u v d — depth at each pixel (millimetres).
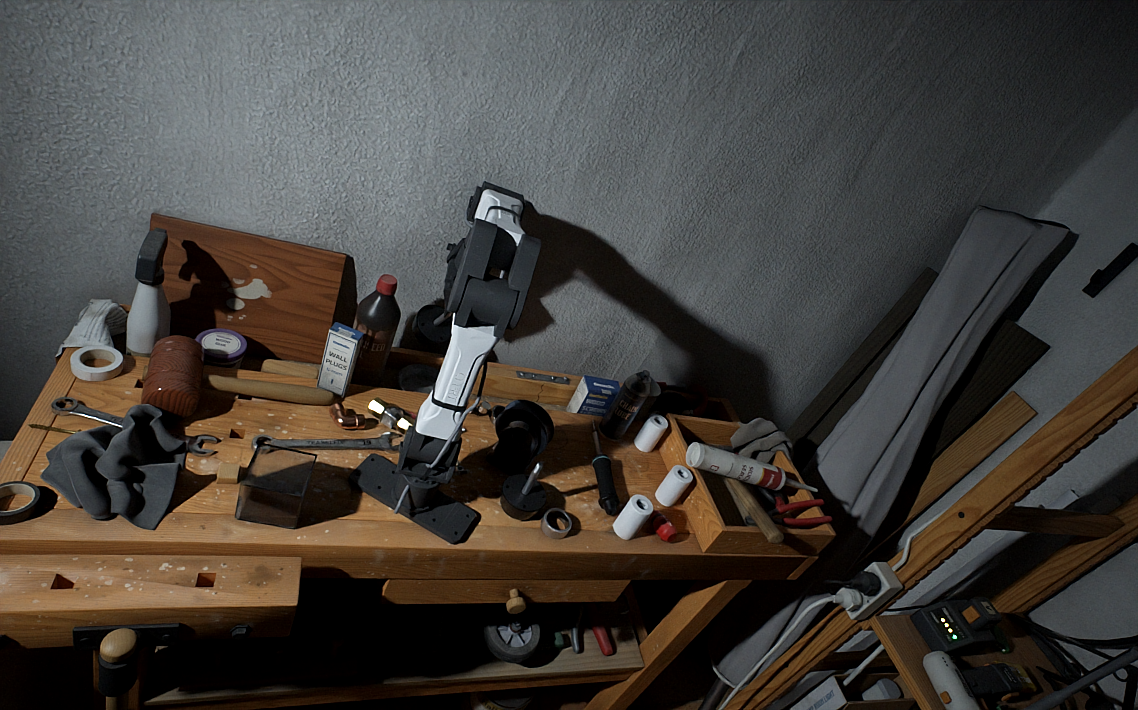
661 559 1156
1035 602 1370
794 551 1273
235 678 1120
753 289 1464
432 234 1179
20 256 1029
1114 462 1323
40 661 1049
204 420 975
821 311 1567
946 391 1488
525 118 1080
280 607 814
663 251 1330
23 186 965
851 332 1644
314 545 892
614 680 1527
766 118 1187
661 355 1529
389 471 1027
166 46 891
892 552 1736
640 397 1263
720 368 1612
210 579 817
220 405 1007
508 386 1348
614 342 1467
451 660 1314
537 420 1080
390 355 1279
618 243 1293
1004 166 1407
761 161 1249
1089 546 1292
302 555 900
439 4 939
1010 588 1408
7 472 806
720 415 1623
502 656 1284
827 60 1140
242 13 886
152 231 977
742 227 1342
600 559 1104
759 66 1119
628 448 1334
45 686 1072
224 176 1021
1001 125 1330
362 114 1014
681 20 1035
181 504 860
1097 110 1364
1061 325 1451
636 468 1295
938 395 1478
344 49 946
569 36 1010
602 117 1111
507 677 1343
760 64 1117
